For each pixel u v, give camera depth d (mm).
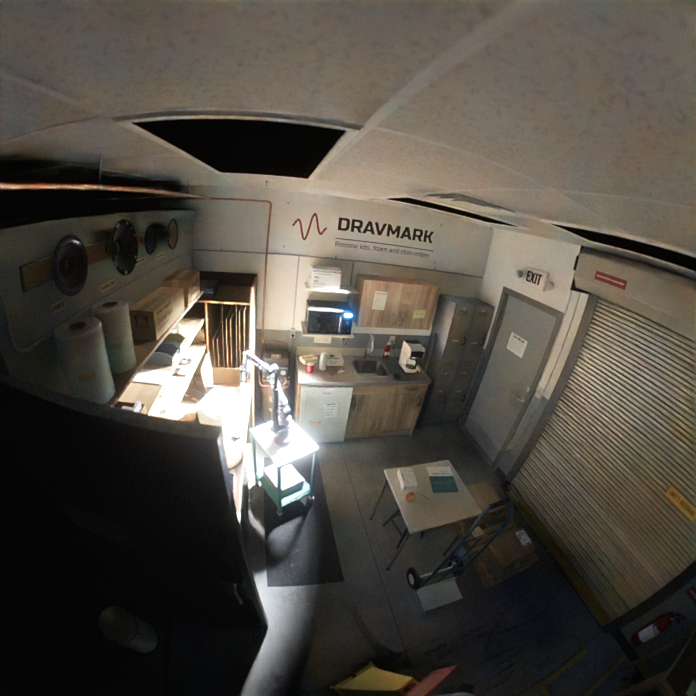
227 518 652
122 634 662
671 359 1202
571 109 246
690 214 324
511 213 1496
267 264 2973
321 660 1055
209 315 2517
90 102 315
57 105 274
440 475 2065
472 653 1047
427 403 3613
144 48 204
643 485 1202
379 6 166
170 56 241
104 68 220
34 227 607
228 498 618
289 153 915
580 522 1648
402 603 1536
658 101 129
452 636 1219
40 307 694
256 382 3449
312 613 1416
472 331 3342
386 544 2084
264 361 3016
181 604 968
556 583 1480
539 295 2639
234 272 2927
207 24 187
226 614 1000
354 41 236
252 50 257
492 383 3350
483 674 851
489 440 3253
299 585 1633
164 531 646
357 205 2937
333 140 696
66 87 228
